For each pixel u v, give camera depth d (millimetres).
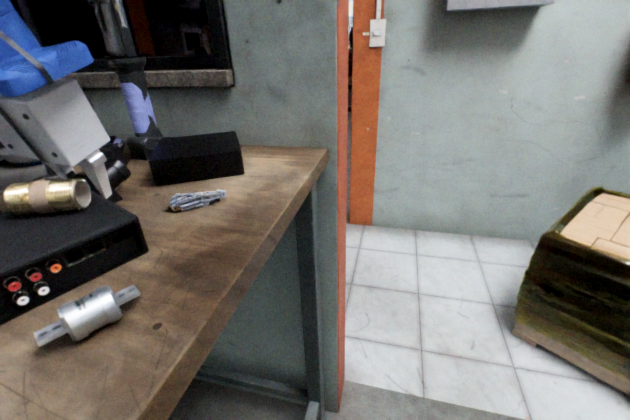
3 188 499
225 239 348
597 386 1086
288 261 799
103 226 302
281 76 597
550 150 1623
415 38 1553
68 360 219
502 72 1525
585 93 1480
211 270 301
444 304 1447
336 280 787
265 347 980
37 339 215
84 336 228
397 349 1247
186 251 331
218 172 508
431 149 1771
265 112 637
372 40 1597
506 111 1595
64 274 285
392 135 1791
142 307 261
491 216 1855
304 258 698
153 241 351
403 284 1575
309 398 931
